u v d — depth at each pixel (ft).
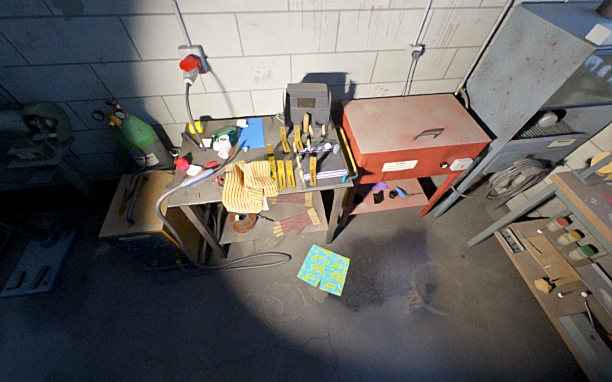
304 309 5.393
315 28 3.993
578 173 4.088
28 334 4.947
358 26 4.073
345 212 5.942
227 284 5.650
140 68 4.062
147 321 5.154
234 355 4.857
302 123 4.722
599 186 3.984
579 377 4.835
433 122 4.743
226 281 5.689
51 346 4.842
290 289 5.632
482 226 6.792
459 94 5.602
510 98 4.345
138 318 5.181
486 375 4.804
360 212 6.128
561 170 5.734
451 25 4.304
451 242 6.472
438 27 4.296
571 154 5.504
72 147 5.100
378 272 5.934
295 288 5.649
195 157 4.277
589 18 3.768
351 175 4.470
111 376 4.600
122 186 4.601
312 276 5.812
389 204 6.301
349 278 5.825
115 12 3.417
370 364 4.845
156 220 4.205
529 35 3.919
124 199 4.348
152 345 4.909
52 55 3.713
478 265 6.123
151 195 4.504
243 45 4.028
